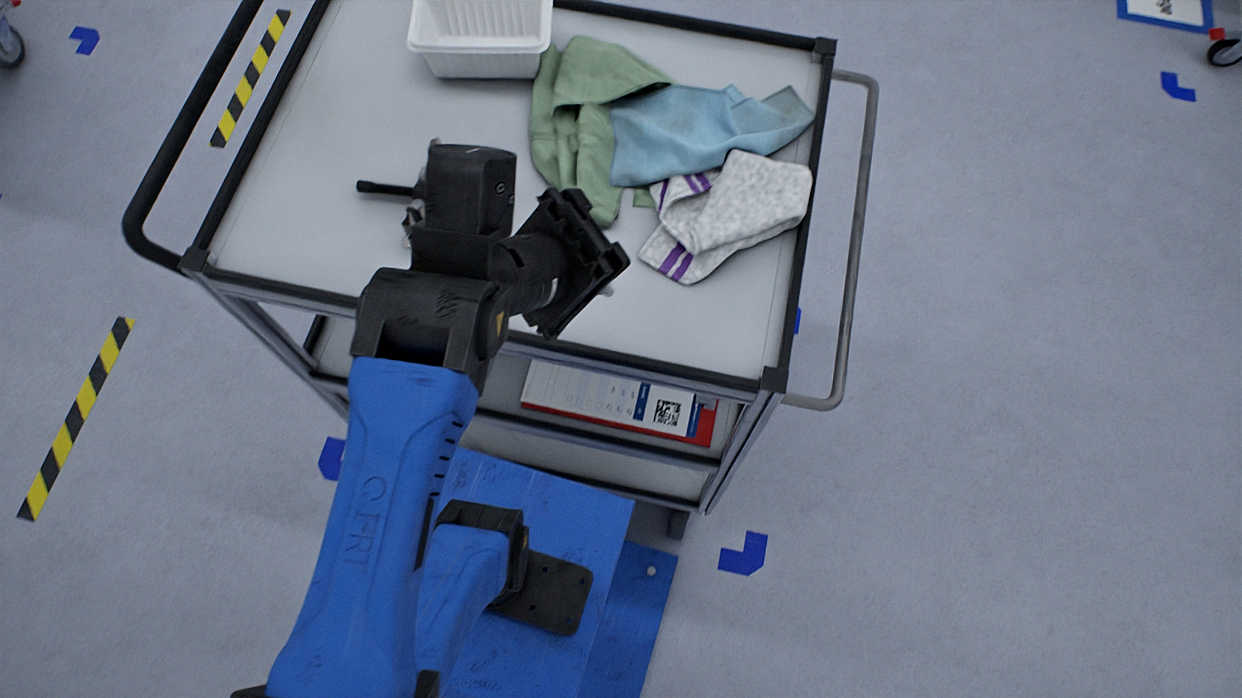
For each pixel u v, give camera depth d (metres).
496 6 1.060
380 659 0.374
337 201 0.997
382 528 0.393
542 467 1.561
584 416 1.260
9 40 2.178
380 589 0.385
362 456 0.406
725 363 0.913
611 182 0.997
